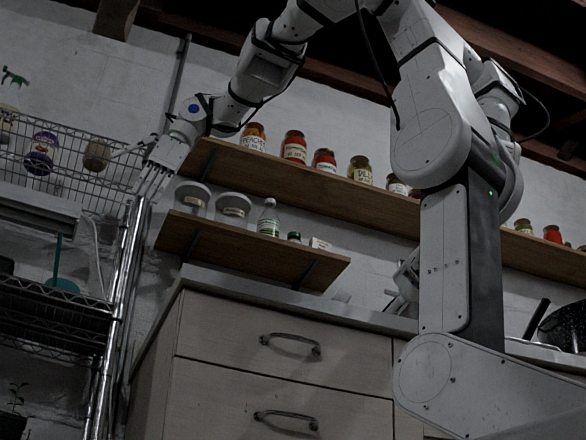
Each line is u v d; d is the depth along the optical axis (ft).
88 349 5.937
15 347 5.775
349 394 4.858
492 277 3.847
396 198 7.949
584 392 2.758
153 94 8.100
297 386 4.723
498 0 9.108
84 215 6.321
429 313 3.723
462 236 3.812
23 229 6.499
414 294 5.745
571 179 10.752
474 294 3.642
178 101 8.206
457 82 4.645
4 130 5.875
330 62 9.605
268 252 7.047
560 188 10.495
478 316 3.601
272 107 8.798
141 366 5.771
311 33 5.172
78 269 6.559
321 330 5.043
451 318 3.607
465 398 3.156
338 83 9.562
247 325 4.810
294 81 9.222
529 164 10.459
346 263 7.185
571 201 10.448
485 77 5.437
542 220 9.898
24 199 5.976
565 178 10.692
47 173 6.396
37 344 5.981
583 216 10.388
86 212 6.915
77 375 6.007
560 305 9.146
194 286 4.762
